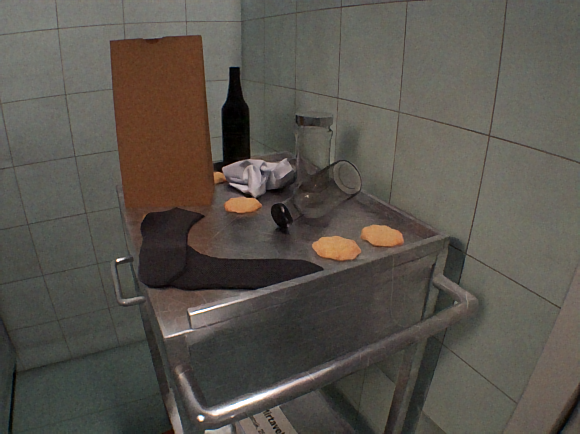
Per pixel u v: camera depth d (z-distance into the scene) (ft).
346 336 1.639
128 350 4.811
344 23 2.553
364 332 1.692
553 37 1.357
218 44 4.082
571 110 1.368
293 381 1.198
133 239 1.792
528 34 1.453
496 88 1.665
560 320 1.549
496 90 1.667
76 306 4.375
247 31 3.993
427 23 1.932
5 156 3.428
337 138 2.919
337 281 1.464
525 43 1.477
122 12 3.486
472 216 1.945
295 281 1.384
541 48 1.418
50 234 3.936
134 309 4.781
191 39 1.846
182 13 3.771
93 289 4.412
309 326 1.500
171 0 3.665
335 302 1.519
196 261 1.601
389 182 2.492
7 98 3.250
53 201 3.834
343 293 1.507
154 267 1.532
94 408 3.905
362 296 1.587
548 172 1.518
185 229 1.873
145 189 2.109
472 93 1.792
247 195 2.328
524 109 1.561
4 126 3.326
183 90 1.928
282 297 1.359
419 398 2.572
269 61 3.670
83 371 4.400
